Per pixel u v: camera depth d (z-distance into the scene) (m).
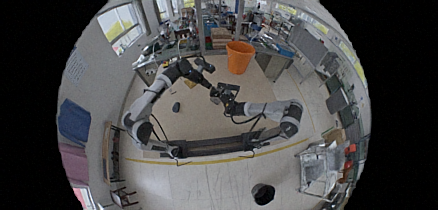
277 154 1.237
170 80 0.257
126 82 1.624
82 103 0.431
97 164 0.624
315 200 0.686
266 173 1.143
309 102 1.599
